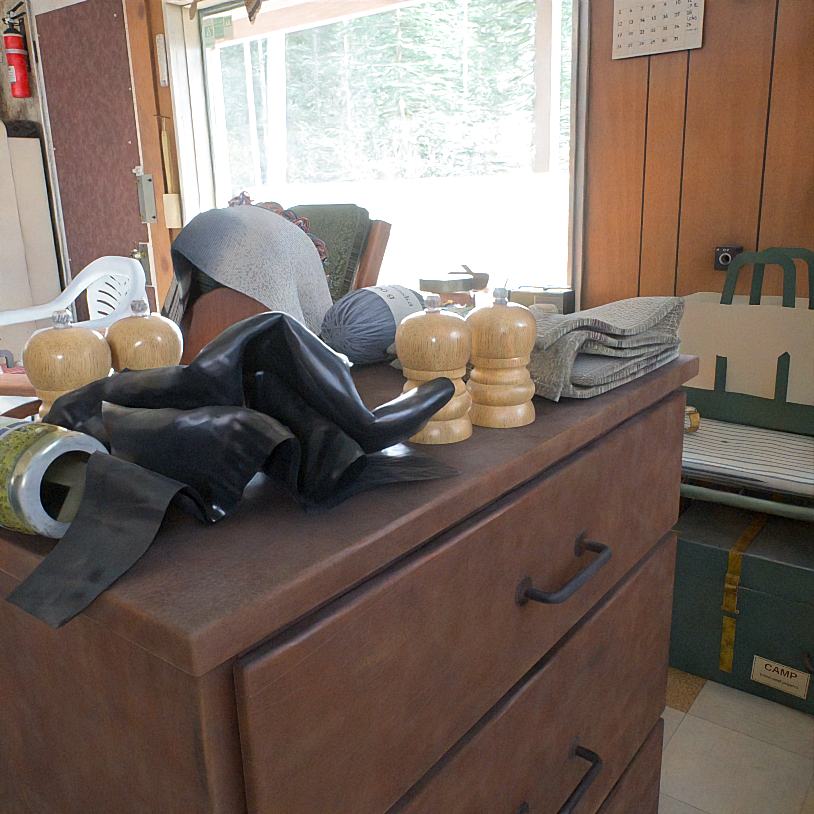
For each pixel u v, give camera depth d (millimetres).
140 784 401
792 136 1847
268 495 463
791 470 1434
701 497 1477
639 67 2027
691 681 1567
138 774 400
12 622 458
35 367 501
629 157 2095
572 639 649
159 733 375
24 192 3792
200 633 319
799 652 1442
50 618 346
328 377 434
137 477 376
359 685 415
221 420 410
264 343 459
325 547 391
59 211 3906
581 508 623
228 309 987
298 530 412
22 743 493
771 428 1668
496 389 577
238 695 354
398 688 446
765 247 1938
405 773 464
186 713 354
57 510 394
